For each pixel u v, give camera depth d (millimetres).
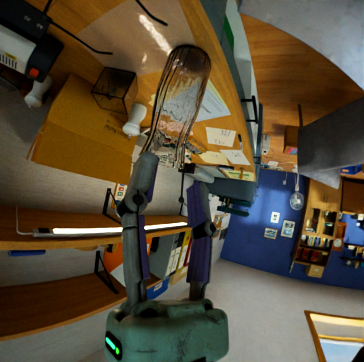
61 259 537
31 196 425
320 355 545
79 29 156
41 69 179
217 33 219
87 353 581
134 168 94
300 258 2561
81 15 129
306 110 1125
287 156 2351
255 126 1264
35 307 302
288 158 2419
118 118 428
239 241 3419
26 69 168
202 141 624
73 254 593
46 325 261
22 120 354
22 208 384
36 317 267
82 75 293
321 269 2066
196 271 79
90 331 637
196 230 101
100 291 562
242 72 814
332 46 132
